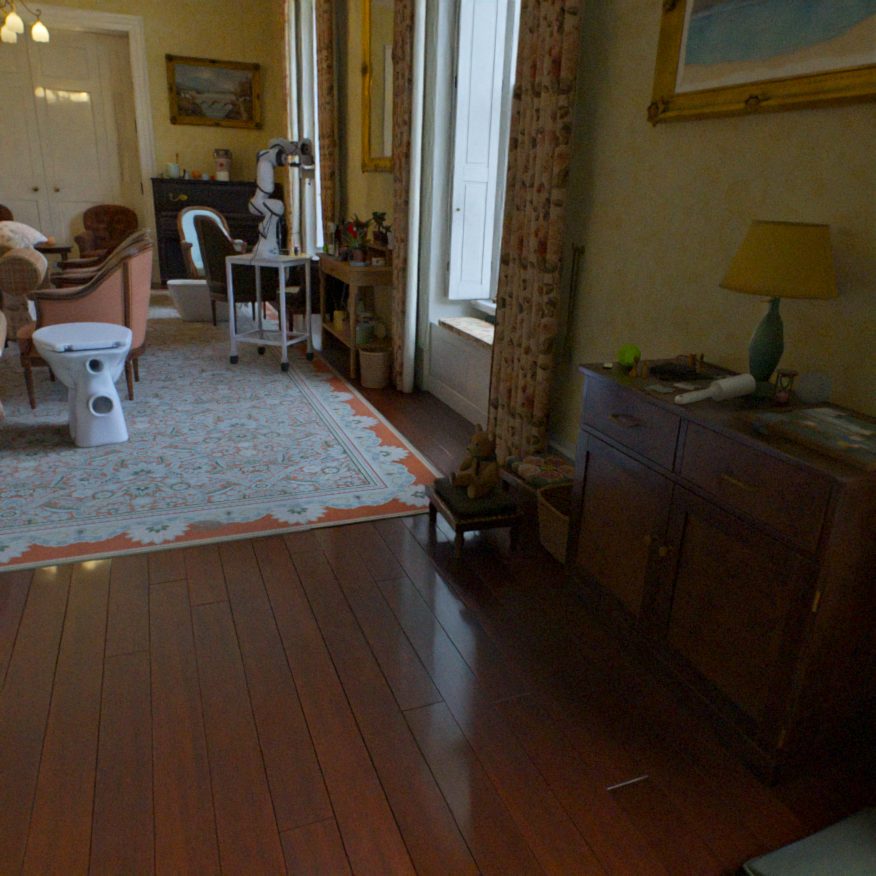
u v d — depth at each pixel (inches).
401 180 167.62
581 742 67.84
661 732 69.59
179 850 55.22
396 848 56.15
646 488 75.74
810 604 56.98
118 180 342.85
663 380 77.95
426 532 107.88
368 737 67.32
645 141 96.93
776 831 59.13
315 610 86.97
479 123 162.61
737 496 63.27
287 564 97.15
